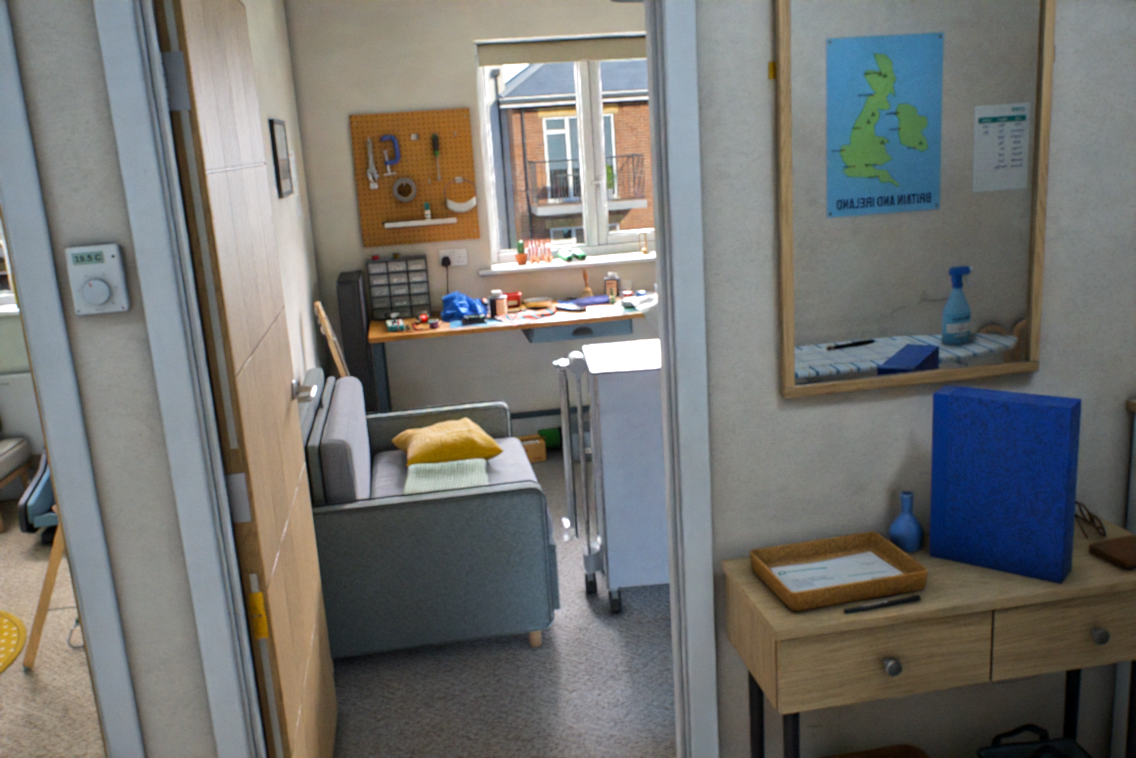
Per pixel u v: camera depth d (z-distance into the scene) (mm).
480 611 3260
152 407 1789
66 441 1761
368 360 4820
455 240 5277
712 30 1804
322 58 4973
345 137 5073
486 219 5280
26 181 1658
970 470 1883
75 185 1688
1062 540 1806
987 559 1901
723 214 1882
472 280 5339
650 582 3540
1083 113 1955
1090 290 2043
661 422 3406
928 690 1811
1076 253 2020
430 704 3047
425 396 5436
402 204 5169
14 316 5005
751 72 1832
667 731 2834
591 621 3498
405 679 3199
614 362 3450
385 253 5233
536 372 5508
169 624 1883
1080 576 1850
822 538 2069
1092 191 1995
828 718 2168
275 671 2054
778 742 2161
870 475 2054
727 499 2014
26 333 1746
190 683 1915
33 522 4451
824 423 2012
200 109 1829
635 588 3726
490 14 5056
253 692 1965
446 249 5280
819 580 1871
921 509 2092
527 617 3293
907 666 1792
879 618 1751
